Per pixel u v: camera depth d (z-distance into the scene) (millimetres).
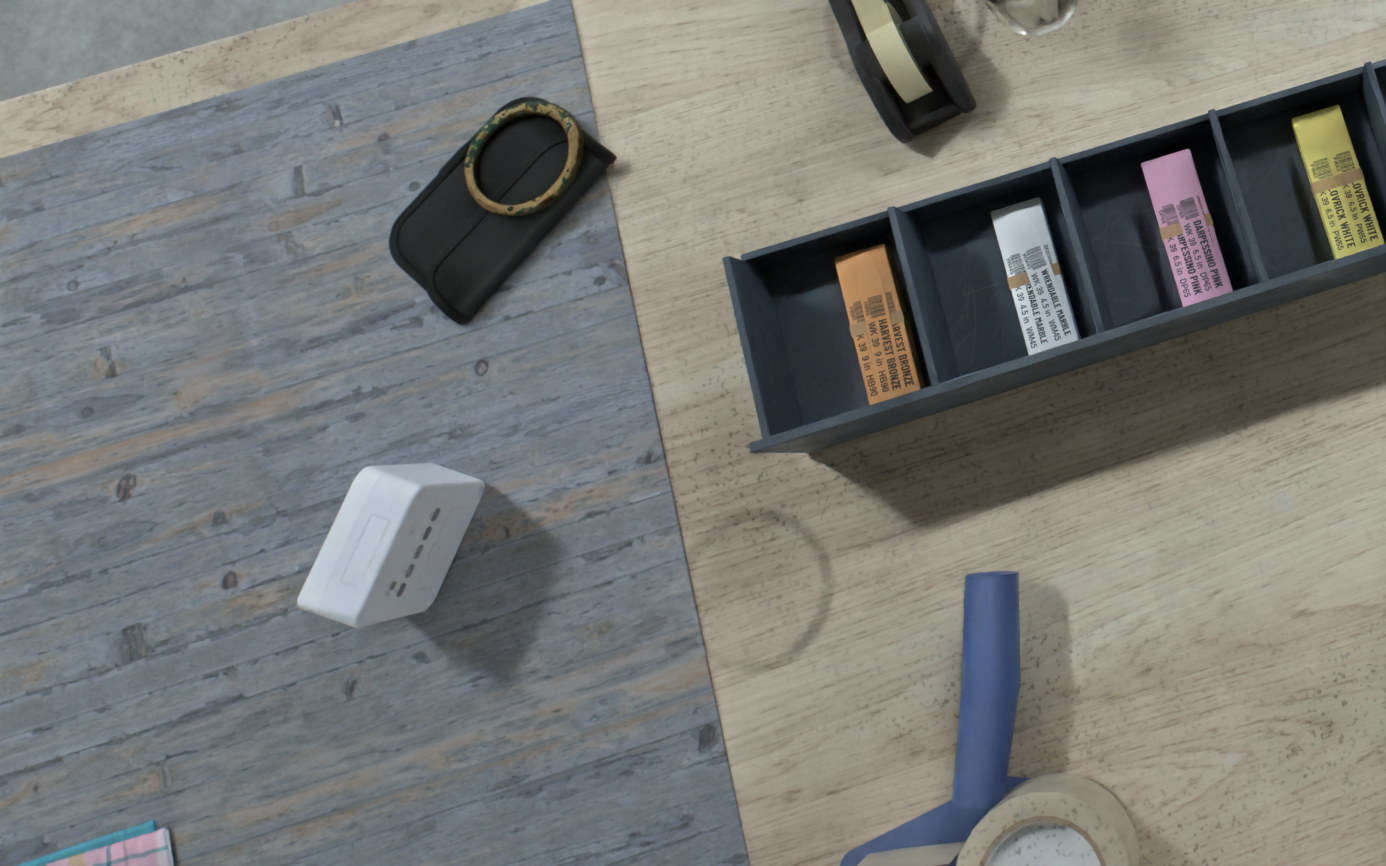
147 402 899
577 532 882
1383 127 882
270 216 927
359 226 926
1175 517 889
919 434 900
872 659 868
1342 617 875
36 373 903
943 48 911
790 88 952
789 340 905
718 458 895
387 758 851
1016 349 904
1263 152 935
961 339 906
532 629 869
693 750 853
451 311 899
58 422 896
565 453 893
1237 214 925
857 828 846
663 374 907
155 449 892
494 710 858
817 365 901
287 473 889
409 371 904
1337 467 896
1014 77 954
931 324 862
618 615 871
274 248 922
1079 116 948
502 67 951
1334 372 910
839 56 957
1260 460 897
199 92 948
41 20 1875
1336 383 908
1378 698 865
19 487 886
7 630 867
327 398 900
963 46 959
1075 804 802
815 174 938
